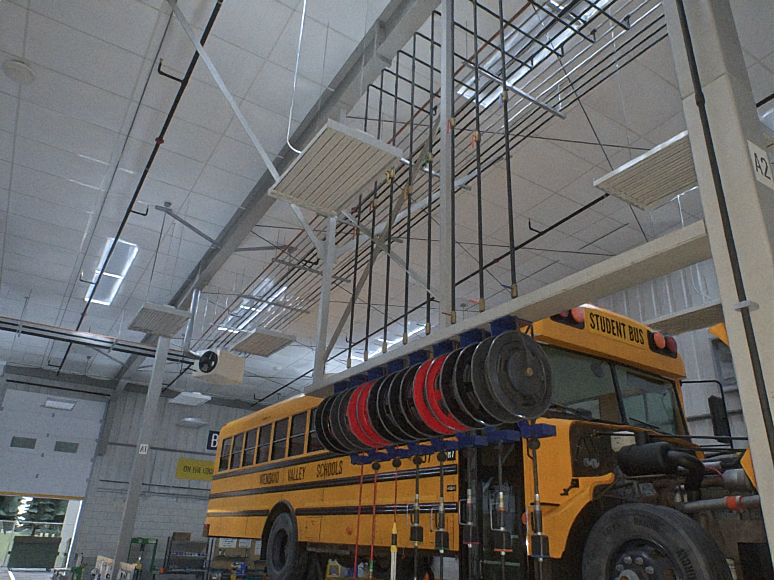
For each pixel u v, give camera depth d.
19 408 16.812
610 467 5.203
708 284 9.983
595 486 4.573
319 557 8.144
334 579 8.833
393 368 4.480
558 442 4.956
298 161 5.059
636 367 6.164
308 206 5.712
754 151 2.461
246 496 10.267
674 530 3.850
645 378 6.893
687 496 4.543
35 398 17.101
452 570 13.580
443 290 4.157
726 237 2.325
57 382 17.599
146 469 18.170
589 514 4.865
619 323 6.034
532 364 3.374
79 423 17.510
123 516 11.557
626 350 5.966
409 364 4.215
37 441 16.798
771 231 2.298
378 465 4.716
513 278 3.519
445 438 5.974
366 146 4.787
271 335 9.374
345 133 4.623
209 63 6.198
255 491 9.933
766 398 2.062
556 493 4.816
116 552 11.274
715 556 3.721
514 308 3.365
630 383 7.048
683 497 4.550
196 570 17.634
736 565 4.362
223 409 20.039
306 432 8.819
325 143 4.812
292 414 9.402
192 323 11.185
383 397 4.174
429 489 5.992
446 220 4.364
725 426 6.254
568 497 4.756
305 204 5.680
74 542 16.505
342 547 7.516
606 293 3.077
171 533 17.992
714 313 7.831
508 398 3.229
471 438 3.773
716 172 2.435
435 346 4.002
